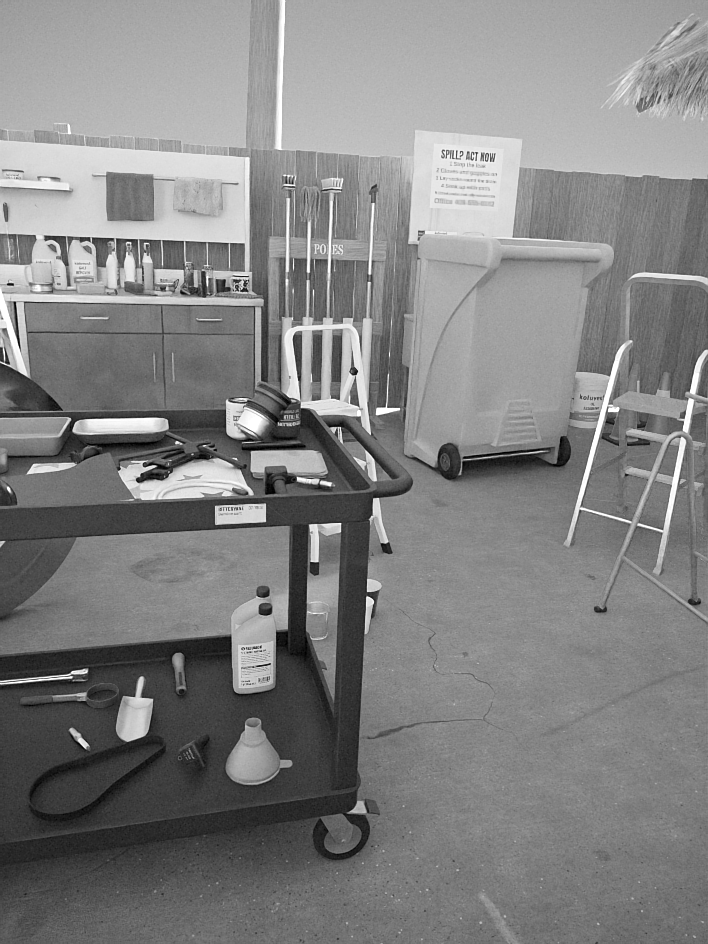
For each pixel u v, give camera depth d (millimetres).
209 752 1643
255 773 1553
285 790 1541
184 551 3038
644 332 5875
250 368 4399
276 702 1828
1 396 2252
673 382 6094
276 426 1683
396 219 5122
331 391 5142
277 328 4916
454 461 3999
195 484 1418
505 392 4044
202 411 1809
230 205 4672
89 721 1727
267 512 1252
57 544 2487
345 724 1436
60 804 1477
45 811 1458
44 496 1332
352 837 1566
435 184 4896
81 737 1652
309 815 1474
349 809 1496
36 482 1401
